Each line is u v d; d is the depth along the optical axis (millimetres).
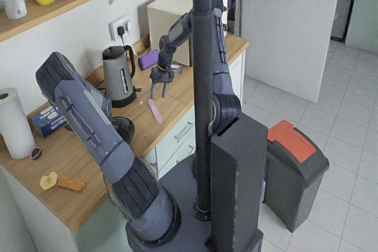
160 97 1632
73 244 1184
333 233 2088
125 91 1567
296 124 2925
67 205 1149
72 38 1577
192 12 687
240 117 785
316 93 3079
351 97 3195
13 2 1146
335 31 4040
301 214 2040
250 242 922
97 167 1283
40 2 1262
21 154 1334
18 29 1125
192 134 1762
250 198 806
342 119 2947
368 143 2695
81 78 927
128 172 807
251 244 919
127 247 1468
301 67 3078
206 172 893
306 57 3001
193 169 1105
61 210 1134
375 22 3658
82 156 1335
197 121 813
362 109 3043
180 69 1805
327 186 2377
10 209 1513
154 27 1869
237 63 2082
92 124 803
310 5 2782
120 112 1553
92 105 823
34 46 1415
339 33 4020
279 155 1948
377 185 2362
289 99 3220
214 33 1080
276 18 3052
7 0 1137
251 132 741
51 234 1342
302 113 3041
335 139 2751
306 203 2001
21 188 1332
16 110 1260
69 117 811
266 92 3332
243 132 743
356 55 3821
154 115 1509
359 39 3840
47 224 1311
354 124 2886
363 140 2725
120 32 1757
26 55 1393
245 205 795
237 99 1051
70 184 1202
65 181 1214
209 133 830
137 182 795
